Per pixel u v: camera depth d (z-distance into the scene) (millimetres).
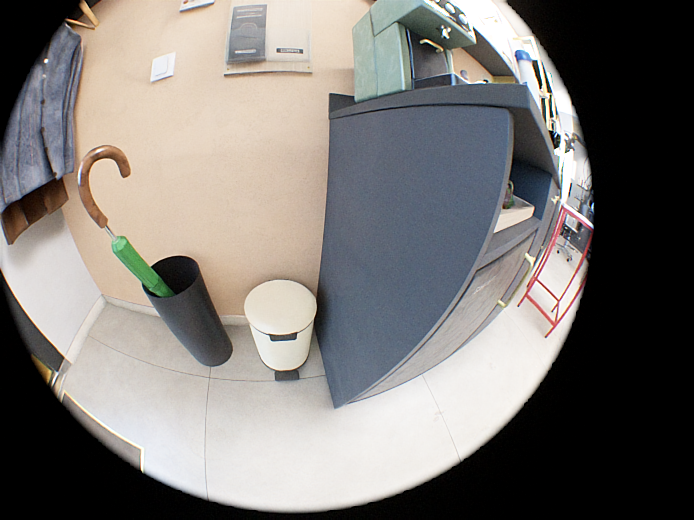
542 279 496
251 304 496
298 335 454
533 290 490
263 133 483
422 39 166
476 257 101
